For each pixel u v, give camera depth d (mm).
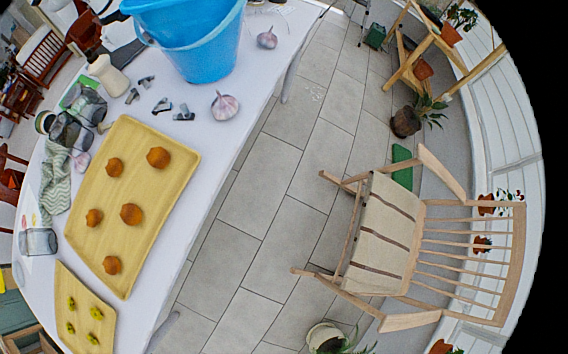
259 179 1078
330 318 942
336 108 1132
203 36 222
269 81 375
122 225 339
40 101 1365
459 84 503
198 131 362
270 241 1028
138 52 414
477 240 371
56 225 347
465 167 574
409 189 1000
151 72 395
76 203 339
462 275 377
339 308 949
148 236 335
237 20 223
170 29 191
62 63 1359
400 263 573
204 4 155
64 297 315
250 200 1063
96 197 350
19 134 1324
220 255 1026
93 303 314
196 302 989
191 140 360
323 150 1091
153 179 350
